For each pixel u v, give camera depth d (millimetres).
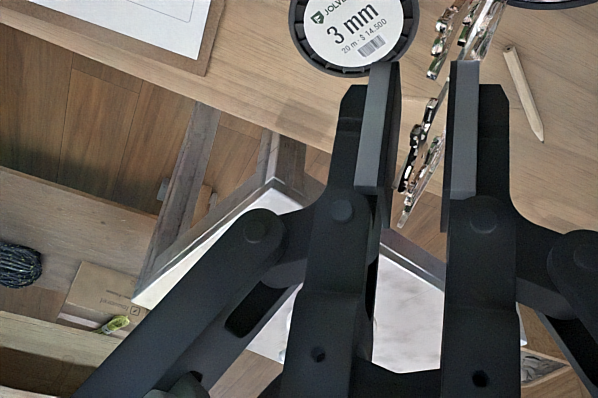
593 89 378
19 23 364
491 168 111
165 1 339
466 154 109
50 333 1530
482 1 113
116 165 1718
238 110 411
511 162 437
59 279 1906
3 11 358
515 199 471
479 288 94
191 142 867
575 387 2085
